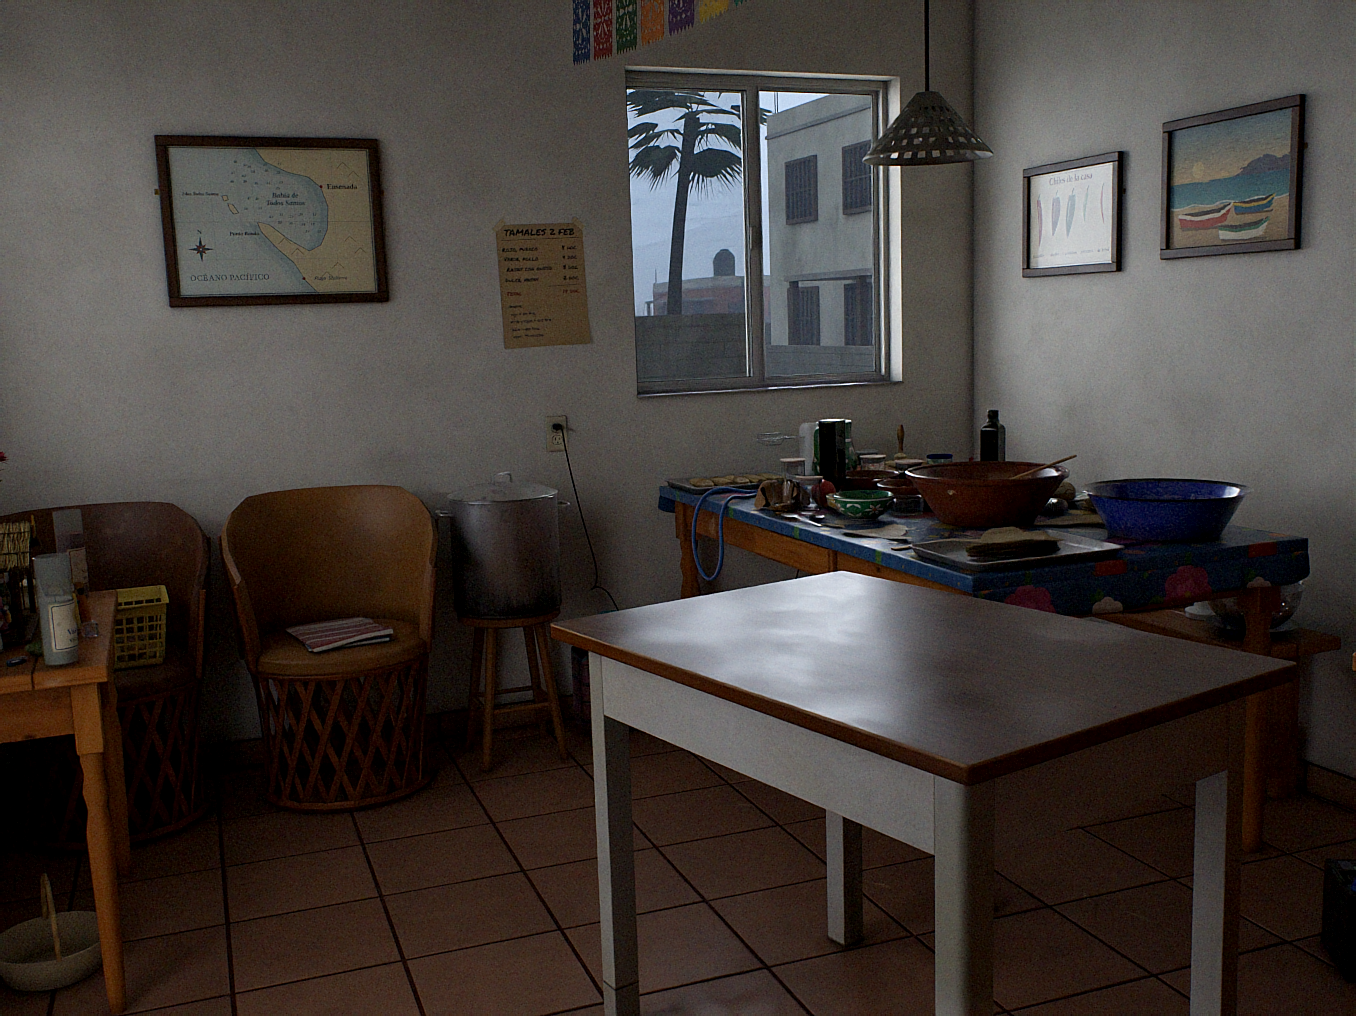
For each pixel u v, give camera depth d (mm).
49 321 3666
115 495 3785
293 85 3823
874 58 4496
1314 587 3448
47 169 3617
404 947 2809
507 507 3788
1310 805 3429
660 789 3705
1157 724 1759
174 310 3781
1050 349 4378
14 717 2441
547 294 4178
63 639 2447
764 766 1957
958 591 2831
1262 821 3141
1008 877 3058
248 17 3756
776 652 2103
